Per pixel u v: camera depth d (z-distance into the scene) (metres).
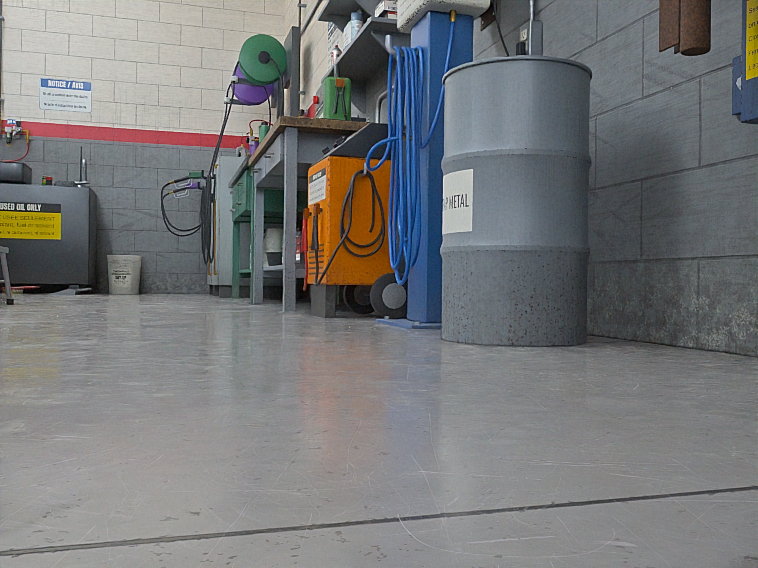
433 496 0.477
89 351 1.392
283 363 1.233
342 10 4.091
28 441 0.620
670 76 1.698
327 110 3.367
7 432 0.655
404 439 0.649
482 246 1.652
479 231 1.664
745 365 1.292
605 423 0.735
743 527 0.422
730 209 1.513
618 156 1.890
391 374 1.105
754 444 0.645
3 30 6.583
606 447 0.627
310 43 5.973
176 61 7.026
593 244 1.996
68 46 6.743
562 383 1.028
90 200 6.191
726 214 1.523
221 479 0.511
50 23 6.697
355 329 2.137
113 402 0.822
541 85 1.629
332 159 2.720
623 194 1.868
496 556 0.373
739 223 1.488
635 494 0.487
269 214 4.975
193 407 0.797
